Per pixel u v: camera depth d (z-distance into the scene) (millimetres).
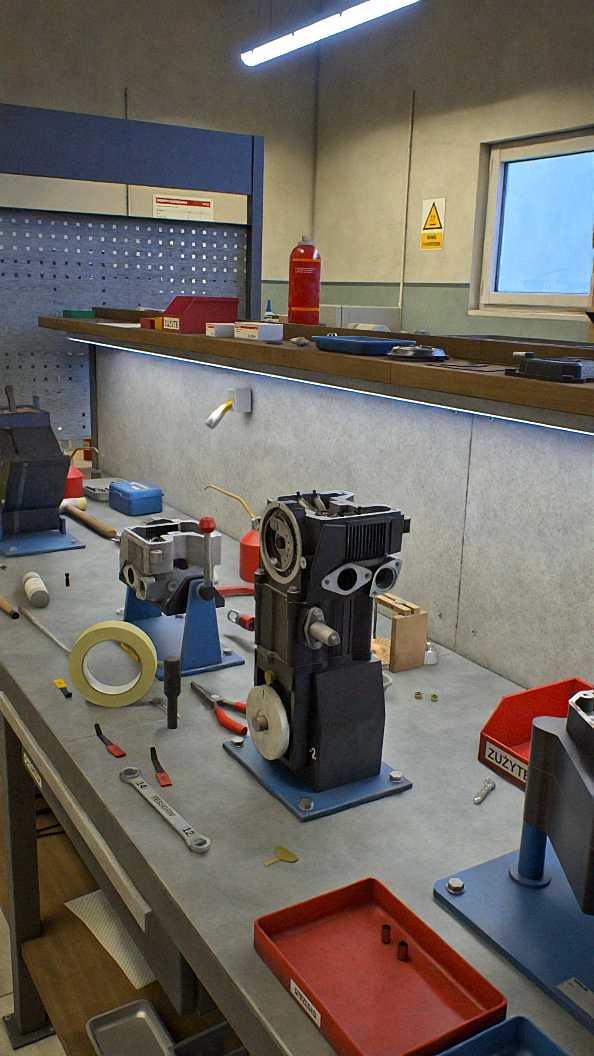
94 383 2757
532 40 4502
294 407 1796
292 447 1818
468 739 1173
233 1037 1553
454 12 4940
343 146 5925
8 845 1717
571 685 1184
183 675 1335
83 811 1073
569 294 4543
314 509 1029
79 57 5287
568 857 780
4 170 2554
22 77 5155
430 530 1476
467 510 1395
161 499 2298
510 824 987
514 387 1068
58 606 1614
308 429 1760
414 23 5221
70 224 2718
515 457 1297
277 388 1844
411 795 1038
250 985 747
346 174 5929
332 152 6035
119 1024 1571
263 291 6243
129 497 2249
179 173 2815
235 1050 1458
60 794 1127
